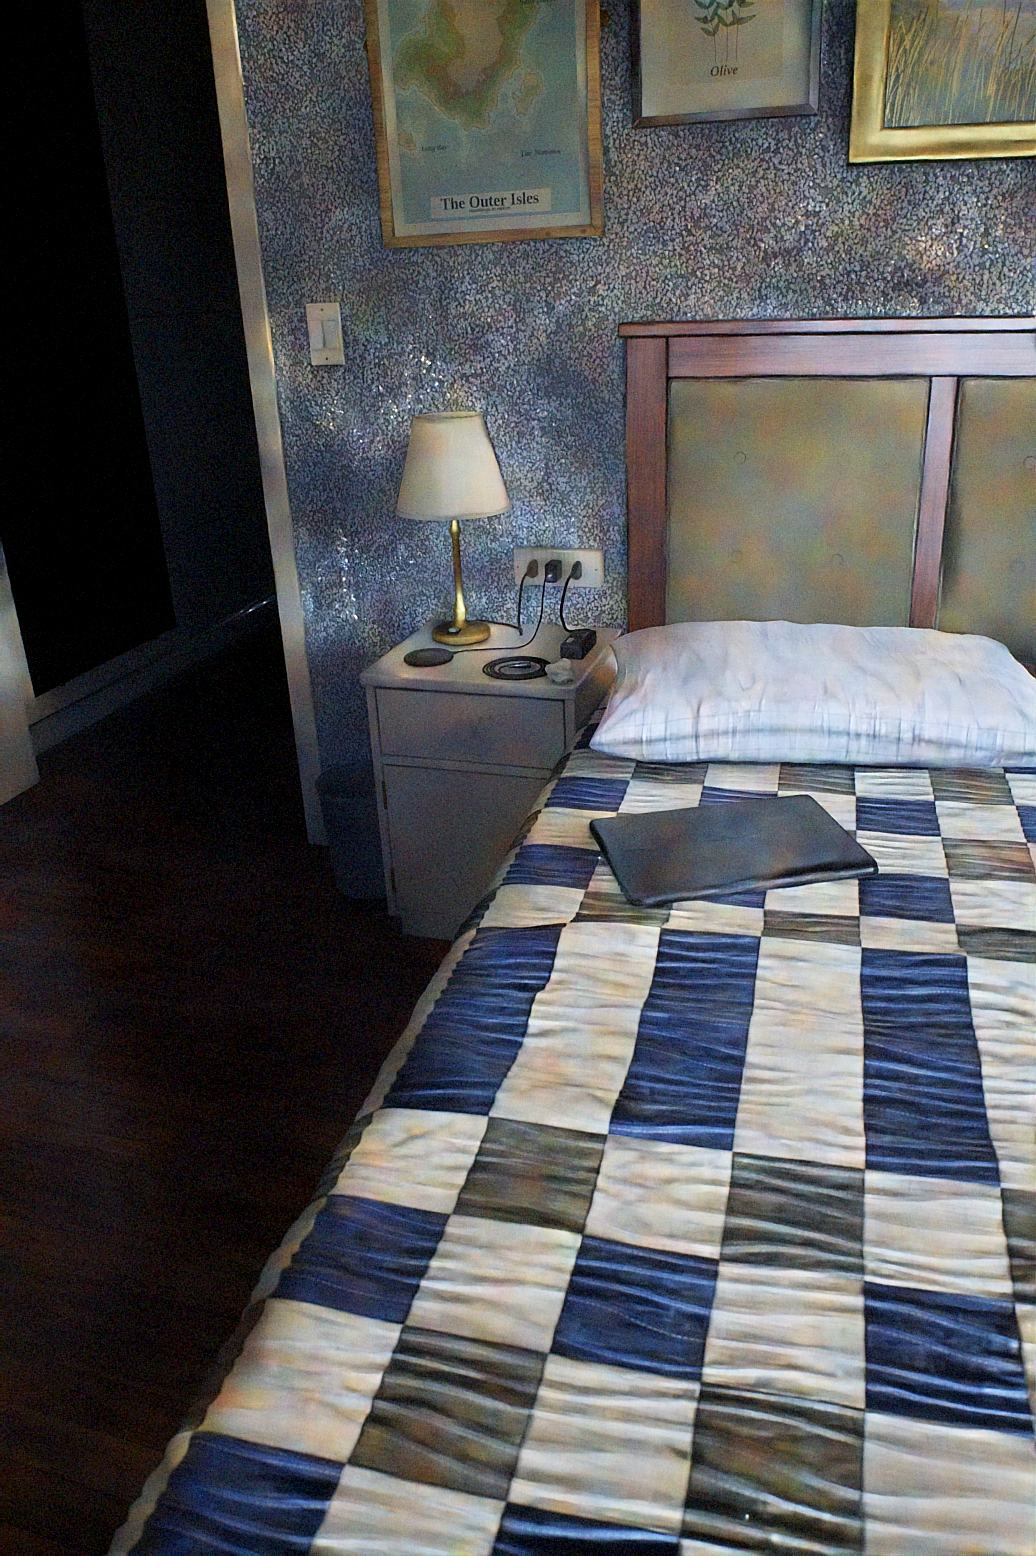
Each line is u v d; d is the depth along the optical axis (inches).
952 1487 25.66
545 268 80.46
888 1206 33.73
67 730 135.24
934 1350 29.10
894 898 50.41
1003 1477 25.80
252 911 95.96
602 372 82.21
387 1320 30.71
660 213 76.73
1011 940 46.62
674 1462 26.53
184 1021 81.77
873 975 44.51
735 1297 31.04
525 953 46.71
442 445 79.65
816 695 61.05
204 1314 57.94
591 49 73.00
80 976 87.66
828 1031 41.02
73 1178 67.36
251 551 172.05
